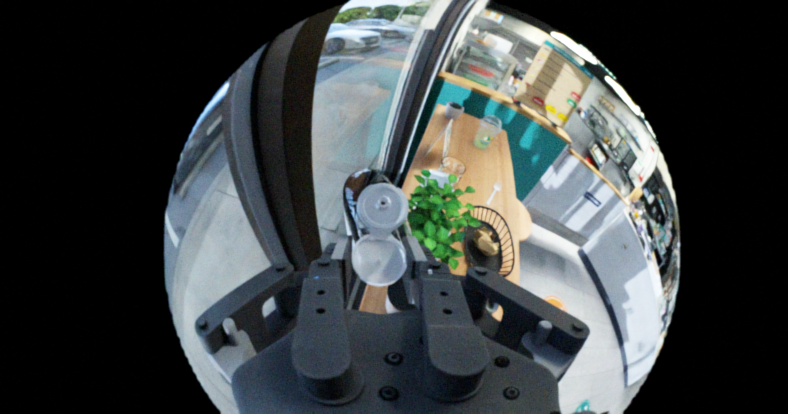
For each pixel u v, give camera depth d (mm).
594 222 1757
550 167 1468
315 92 2552
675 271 2172
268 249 346
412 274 107
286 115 137
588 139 3147
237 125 125
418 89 995
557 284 1934
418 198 465
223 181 1496
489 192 811
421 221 454
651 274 1303
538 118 1167
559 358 59
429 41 719
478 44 1106
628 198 1814
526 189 1671
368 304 517
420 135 1498
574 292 1956
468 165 857
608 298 1965
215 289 1097
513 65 1195
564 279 1992
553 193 1671
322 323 50
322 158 1912
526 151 1397
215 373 760
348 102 2513
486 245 644
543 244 2123
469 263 642
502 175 892
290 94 123
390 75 3348
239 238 1345
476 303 96
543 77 912
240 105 105
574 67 692
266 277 73
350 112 2390
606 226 1733
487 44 1177
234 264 1247
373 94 2760
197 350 734
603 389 1463
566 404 1342
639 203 2301
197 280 1033
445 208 492
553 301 1826
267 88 104
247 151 154
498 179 869
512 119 1228
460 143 924
